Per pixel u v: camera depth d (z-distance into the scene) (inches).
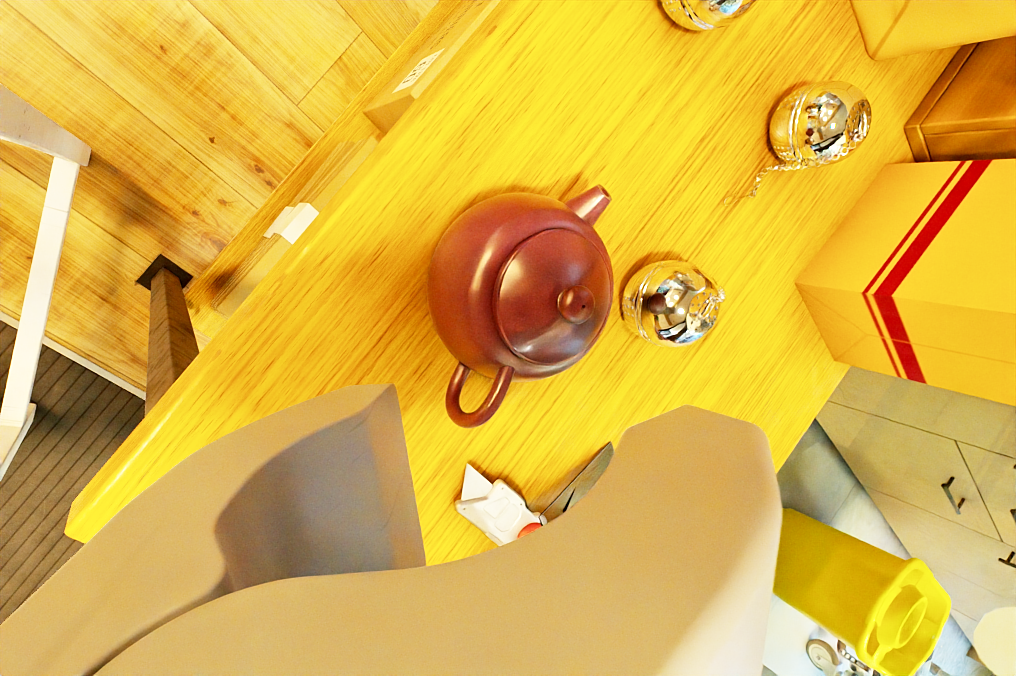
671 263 13.19
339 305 11.13
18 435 31.98
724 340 16.52
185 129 37.66
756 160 15.38
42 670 2.47
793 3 14.65
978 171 15.80
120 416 39.80
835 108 13.53
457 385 11.45
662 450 3.88
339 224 10.76
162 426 10.19
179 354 18.32
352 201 10.77
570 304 9.49
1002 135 16.21
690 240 14.97
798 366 18.47
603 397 14.89
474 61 11.20
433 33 35.02
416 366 12.20
